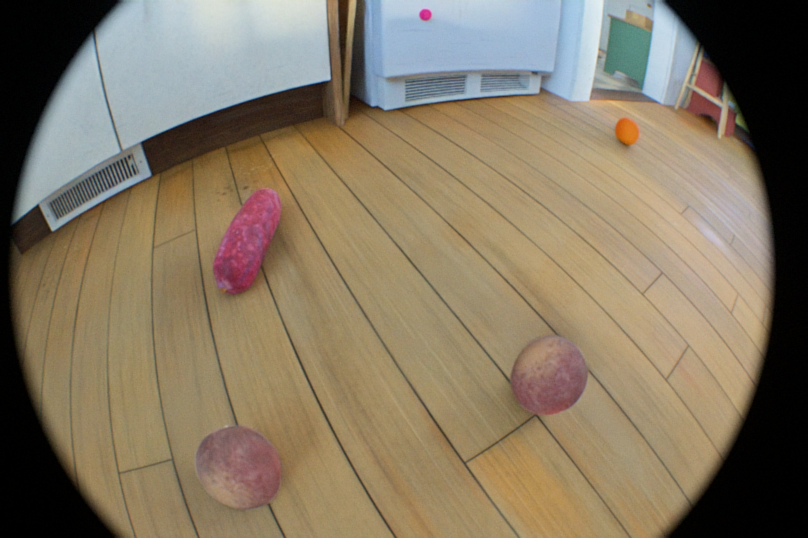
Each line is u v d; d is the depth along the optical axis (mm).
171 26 394
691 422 247
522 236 462
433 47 668
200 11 406
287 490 241
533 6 674
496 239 457
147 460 238
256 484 196
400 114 772
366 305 383
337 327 363
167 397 292
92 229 508
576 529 201
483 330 358
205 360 328
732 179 734
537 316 368
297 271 419
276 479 213
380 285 403
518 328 358
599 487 225
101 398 276
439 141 665
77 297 382
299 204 516
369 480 252
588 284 399
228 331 356
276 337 353
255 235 385
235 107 644
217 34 458
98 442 236
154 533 184
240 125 679
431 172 576
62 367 292
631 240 462
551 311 372
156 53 413
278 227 479
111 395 282
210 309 377
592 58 874
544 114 830
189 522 203
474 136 688
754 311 340
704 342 318
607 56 1574
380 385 316
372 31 637
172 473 235
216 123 644
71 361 302
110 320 356
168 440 259
